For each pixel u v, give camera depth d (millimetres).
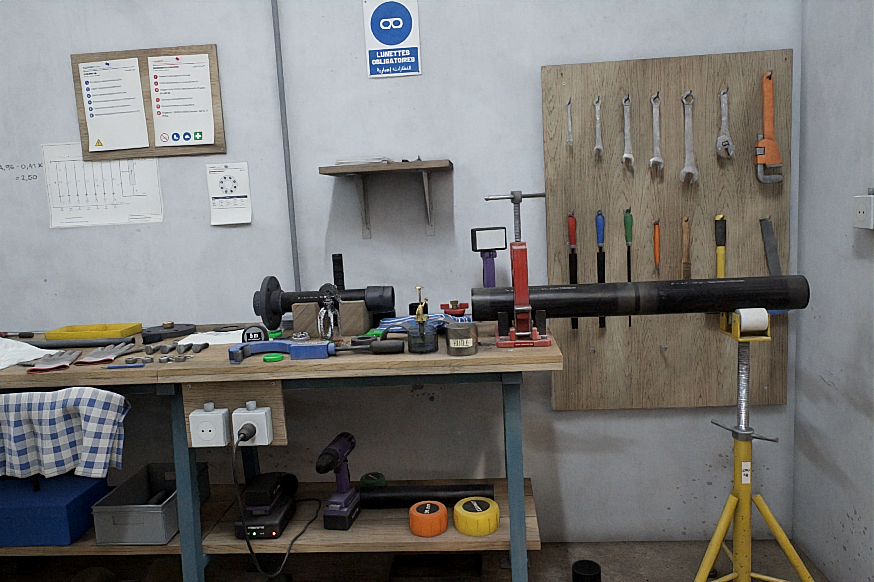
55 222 2322
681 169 2118
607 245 2167
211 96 2215
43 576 2312
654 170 2124
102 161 2283
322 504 2021
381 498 1951
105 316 2361
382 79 2179
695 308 1699
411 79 2173
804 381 2150
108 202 2302
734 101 2078
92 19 2220
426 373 1583
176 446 1739
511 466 1676
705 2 2077
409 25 2146
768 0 2063
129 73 2223
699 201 2127
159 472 2109
